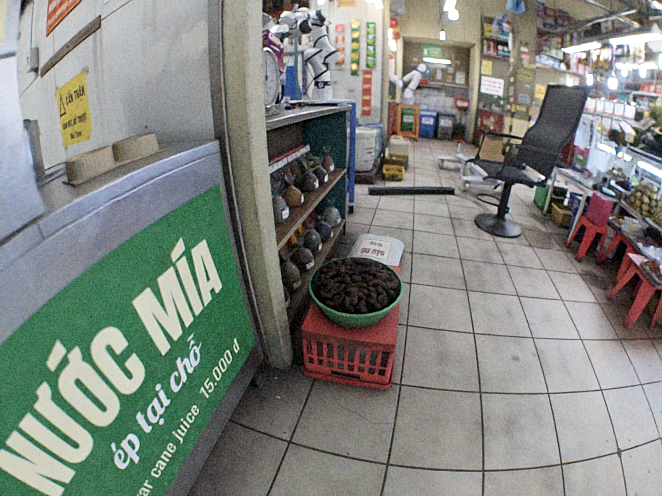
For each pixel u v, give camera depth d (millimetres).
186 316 482
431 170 3291
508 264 1500
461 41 4489
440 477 565
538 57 3900
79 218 251
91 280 274
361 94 3258
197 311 516
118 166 372
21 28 456
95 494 196
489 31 4053
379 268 854
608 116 2765
